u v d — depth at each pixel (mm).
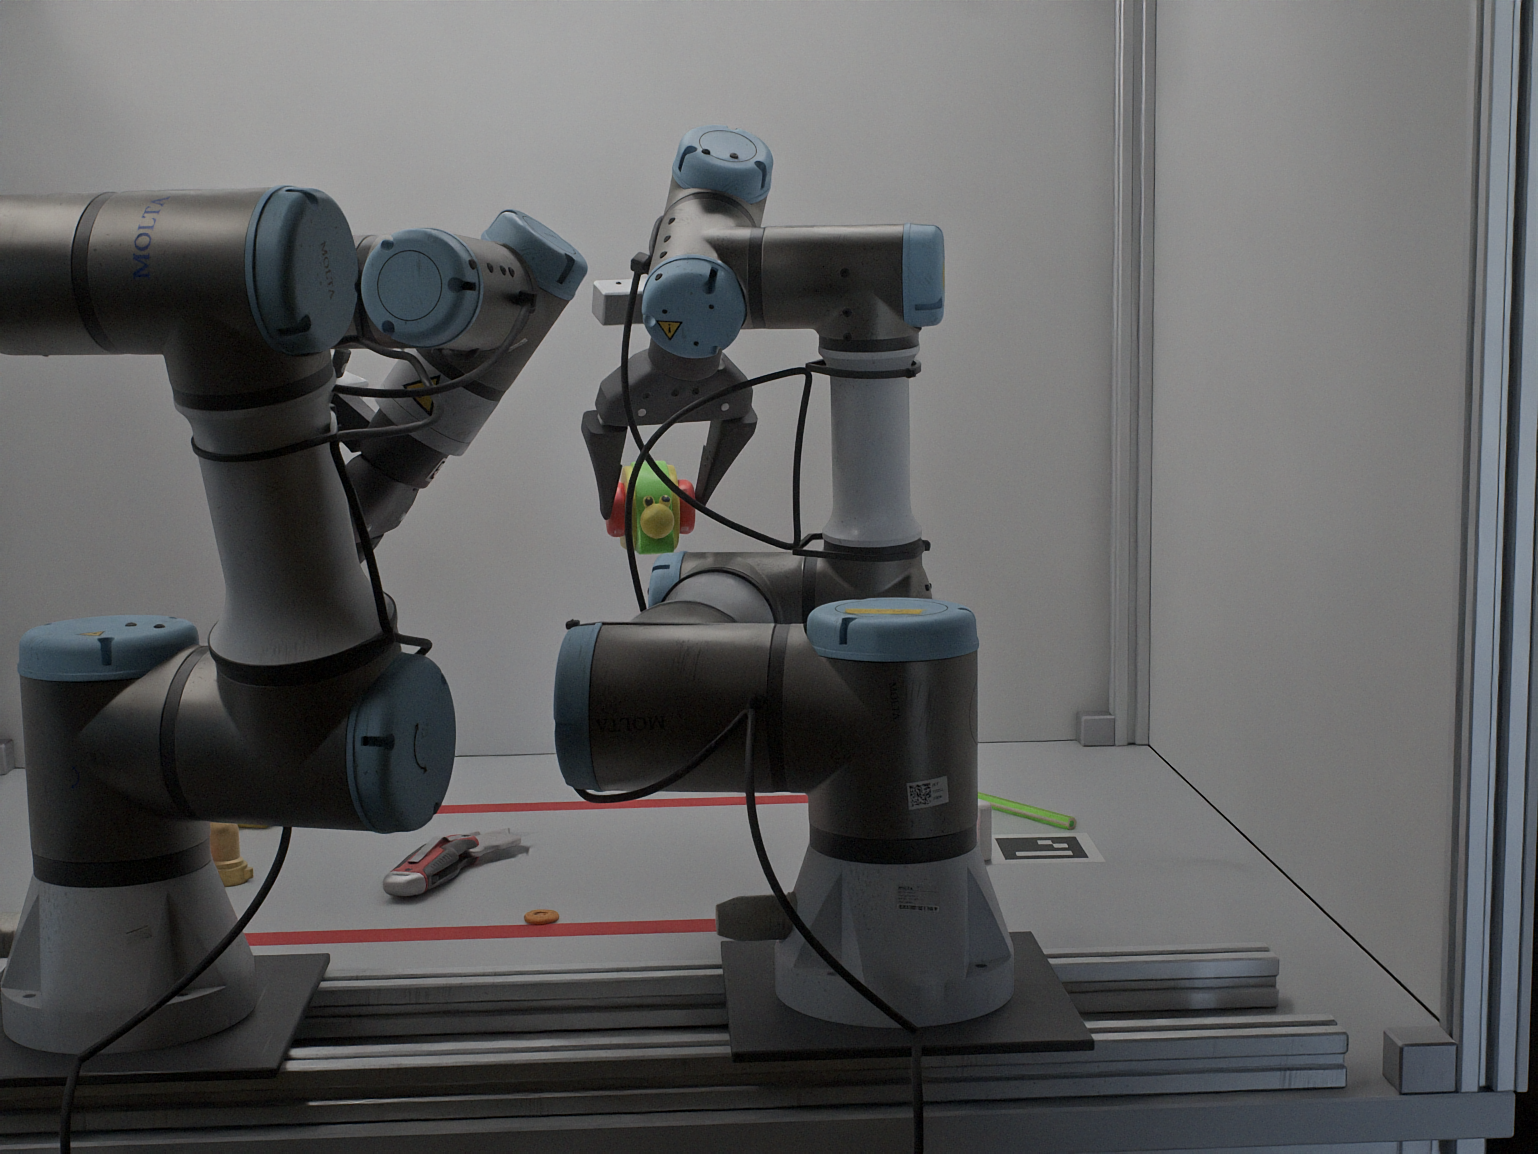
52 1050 1079
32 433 1840
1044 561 1904
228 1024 1112
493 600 1882
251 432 983
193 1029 1093
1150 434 1863
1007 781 1777
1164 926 1379
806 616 1347
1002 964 1125
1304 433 1426
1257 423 1537
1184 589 1762
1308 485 1420
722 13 1823
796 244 1301
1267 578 1521
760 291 1302
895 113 1842
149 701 1066
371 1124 1075
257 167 1820
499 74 1820
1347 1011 1217
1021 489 1894
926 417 1880
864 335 1301
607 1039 1103
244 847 1605
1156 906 1422
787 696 1101
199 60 1805
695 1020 1205
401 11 1808
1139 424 1862
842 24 1830
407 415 1257
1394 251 1246
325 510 1015
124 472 1849
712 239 1310
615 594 1887
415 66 1815
